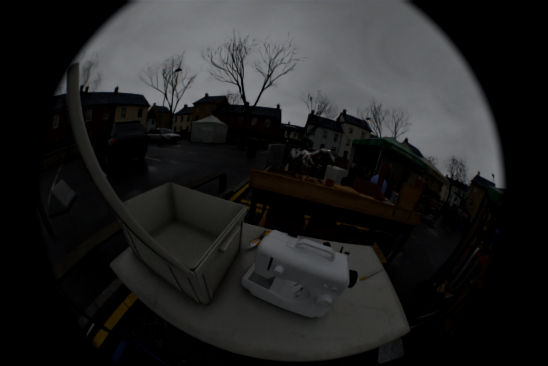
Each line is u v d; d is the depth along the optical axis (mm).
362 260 548
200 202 520
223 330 223
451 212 3344
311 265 247
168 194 533
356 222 1006
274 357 168
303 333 241
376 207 894
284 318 290
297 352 182
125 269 248
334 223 1556
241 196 2684
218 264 326
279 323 272
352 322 255
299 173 1793
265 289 317
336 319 277
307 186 958
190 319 222
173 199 558
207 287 264
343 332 226
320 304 236
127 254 305
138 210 369
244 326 250
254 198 1103
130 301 425
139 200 370
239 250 517
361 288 389
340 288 222
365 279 431
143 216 397
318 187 945
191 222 575
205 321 233
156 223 475
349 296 360
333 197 945
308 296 270
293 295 314
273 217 1390
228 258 403
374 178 2554
